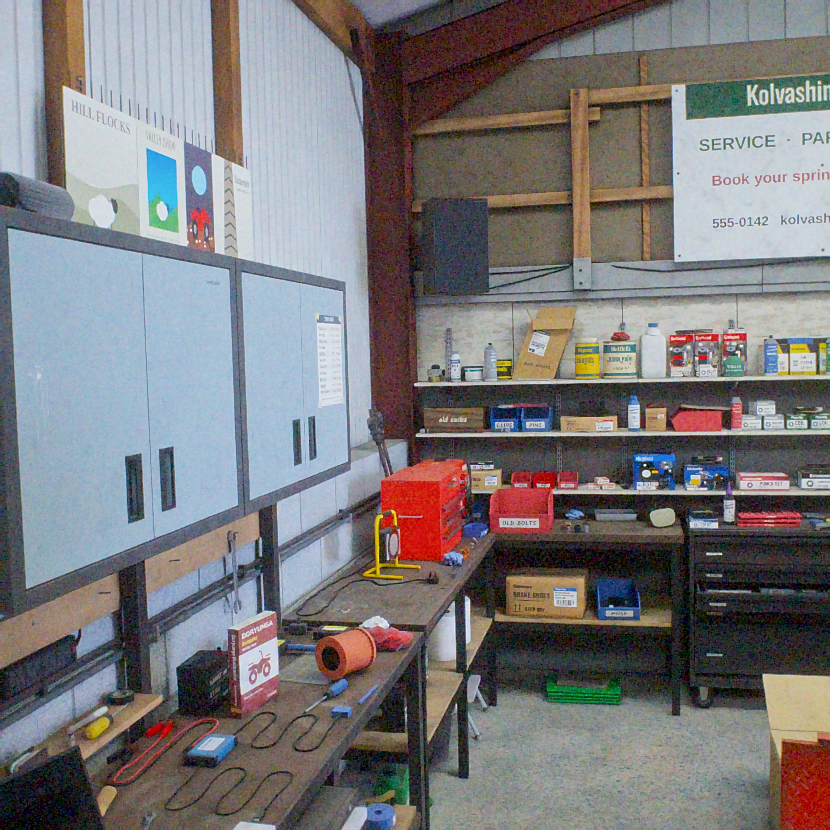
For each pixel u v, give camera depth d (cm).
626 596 510.8
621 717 474.3
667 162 515.6
